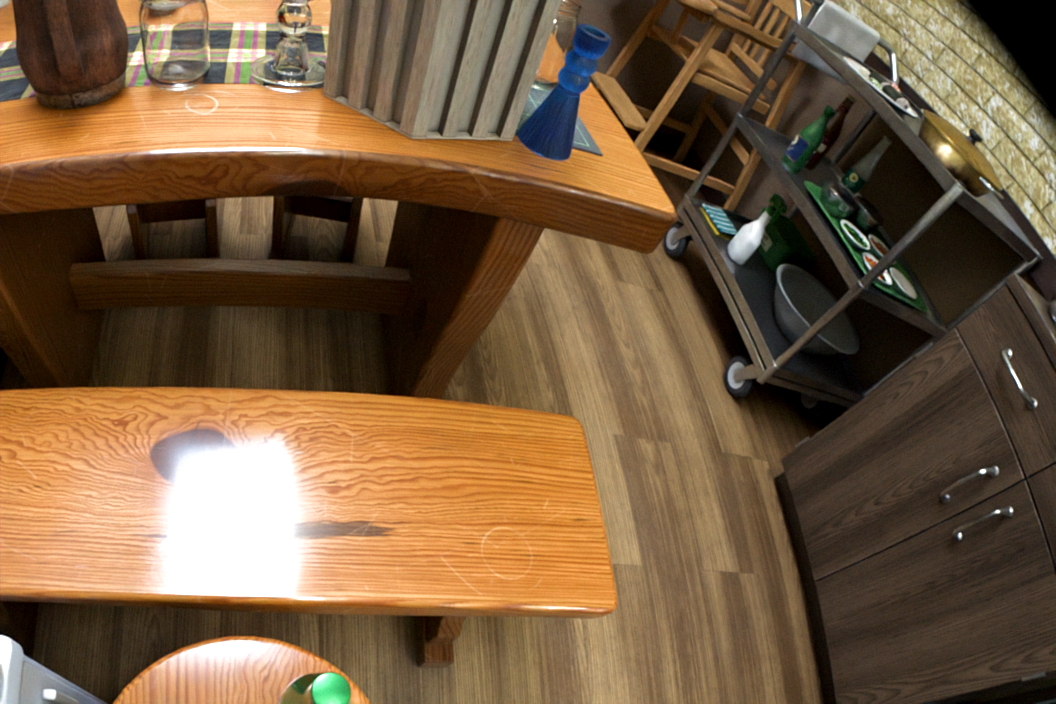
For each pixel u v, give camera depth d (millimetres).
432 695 1085
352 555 709
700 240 1294
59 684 662
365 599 694
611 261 1464
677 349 1371
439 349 936
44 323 944
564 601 699
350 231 1232
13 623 1006
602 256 1468
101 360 1285
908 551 809
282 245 1336
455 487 739
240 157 507
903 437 795
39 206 557
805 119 1057
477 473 746
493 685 1092
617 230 553
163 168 516
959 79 493
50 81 484
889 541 859
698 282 1474
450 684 1091
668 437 1277
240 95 538
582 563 715
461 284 776
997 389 547
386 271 1056
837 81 873
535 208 548
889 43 635
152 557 702
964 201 491
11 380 1268
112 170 513
